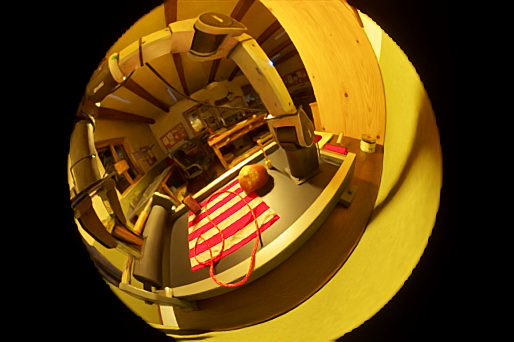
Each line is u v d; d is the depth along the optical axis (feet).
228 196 1.147
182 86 6.208
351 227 0.535
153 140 8.524
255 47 0.352
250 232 0.693
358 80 0.694
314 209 0.565
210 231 0.815
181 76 4.634
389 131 0.471
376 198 0.566
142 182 4.611
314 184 0.806
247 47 0.334
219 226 0.834
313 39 0.685
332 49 0.627
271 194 0.932
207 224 0.899
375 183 0.633
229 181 1.409
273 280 0.489
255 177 0.992
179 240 0.806
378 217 0.302
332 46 0.580
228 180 1.431
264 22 2.181
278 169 1.189
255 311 0.277
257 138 7.771
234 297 0.408
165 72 3.358
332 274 0.344
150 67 0.215
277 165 1.260
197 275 0.456
